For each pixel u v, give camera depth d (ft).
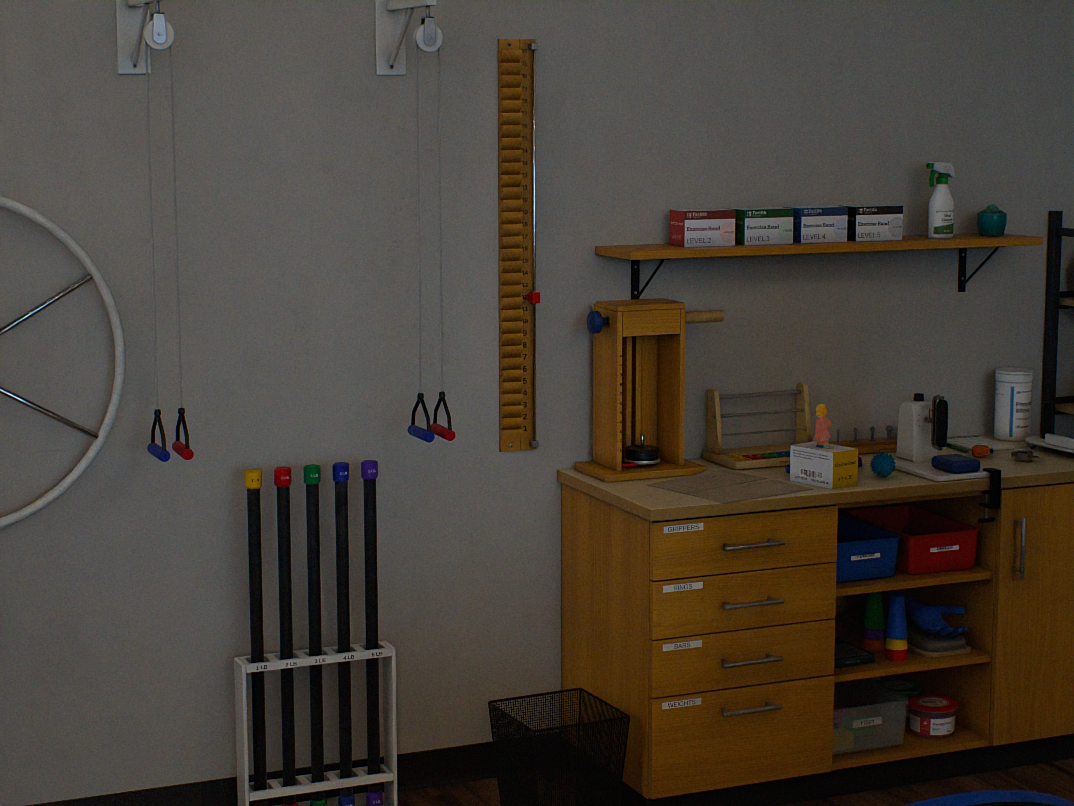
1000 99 18.649
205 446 16.078
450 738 17.312
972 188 18.663
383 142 16.315
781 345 18.080
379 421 16.641
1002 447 18.252
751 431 18.081
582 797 15.901
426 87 16.396
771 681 16.355
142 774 16.253
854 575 16.819
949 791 17.123
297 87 15.965
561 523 17.416
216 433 16.099
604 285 17.291
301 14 15.895
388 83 16.262
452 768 17.348
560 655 17.626
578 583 17.148
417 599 17.004
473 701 17.350
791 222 17.383
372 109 16.239
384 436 16.678
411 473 16.821
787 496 16.134
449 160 16.564
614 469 16.939
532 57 16.631
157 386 14.913
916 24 18.172
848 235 17.783
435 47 15.378
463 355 16.858
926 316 18.659
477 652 17.299
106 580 15.909
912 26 18.158
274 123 15.932
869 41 18.001
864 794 17.053
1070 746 17.954
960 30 18.368
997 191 18.780
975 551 17.263
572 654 17.365
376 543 16.219
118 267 15.599
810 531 16.302
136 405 15.808
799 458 16.689
